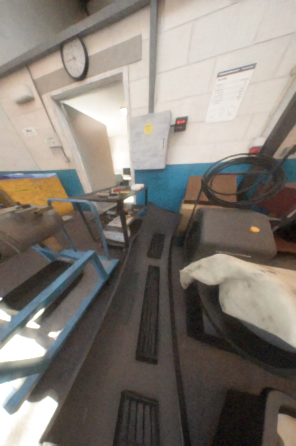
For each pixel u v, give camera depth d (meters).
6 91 1.448
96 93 1.618
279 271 0.369
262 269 0.328
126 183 4.314
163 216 1.199
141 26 0.867
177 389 0.424
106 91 1.585
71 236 1.615
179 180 1.539
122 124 2.739
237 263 0.373
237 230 0.694
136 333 0.621
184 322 0.671
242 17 0.738
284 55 0.778
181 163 1.400
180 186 1.589
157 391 0.443
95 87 1.212
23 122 1.654
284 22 0.711
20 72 1.276
